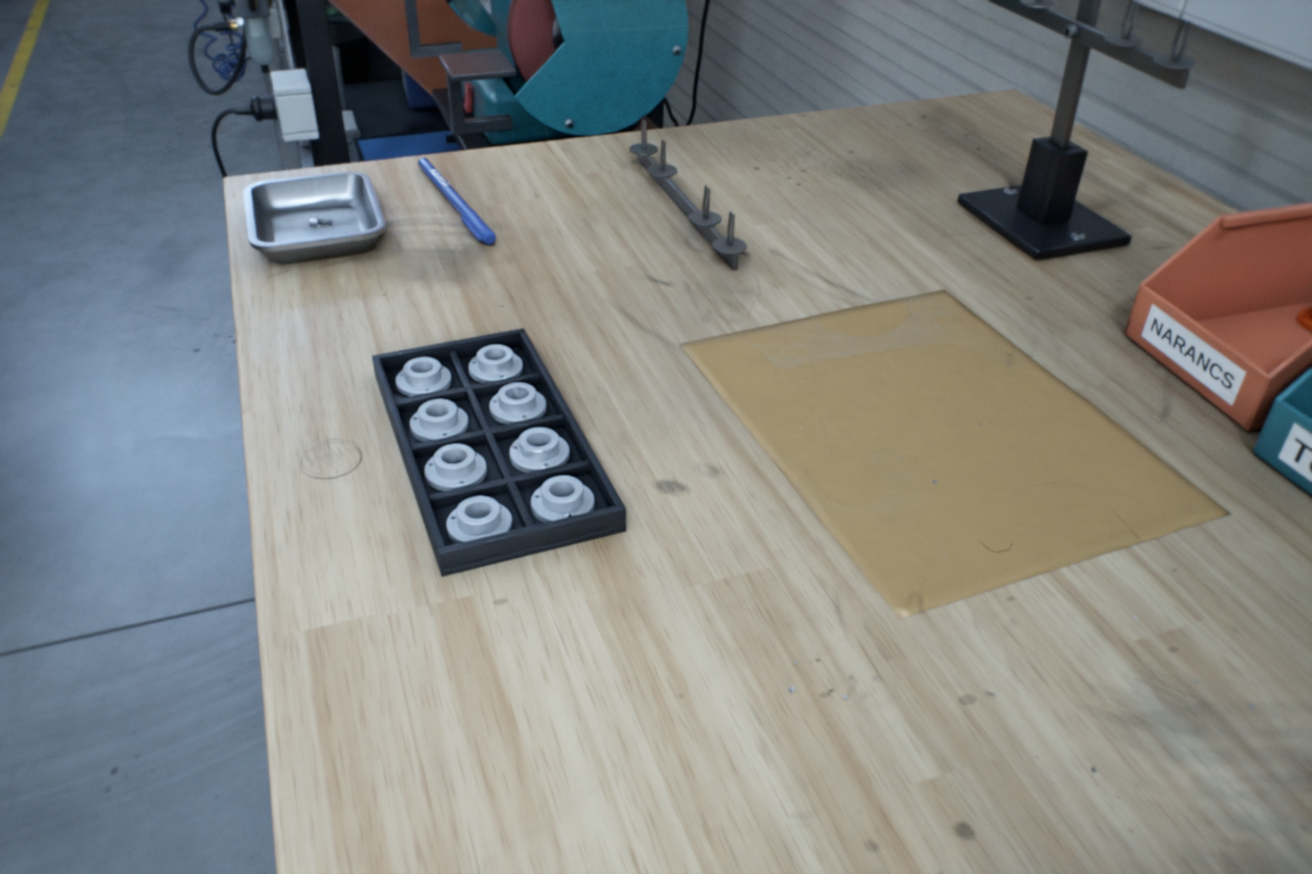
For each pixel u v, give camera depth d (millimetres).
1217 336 647
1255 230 631
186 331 2344
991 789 392
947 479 537
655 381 604
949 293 692
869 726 414
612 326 651
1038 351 637
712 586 473
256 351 621
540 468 526
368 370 607
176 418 2084
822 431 567
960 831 378
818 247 742
